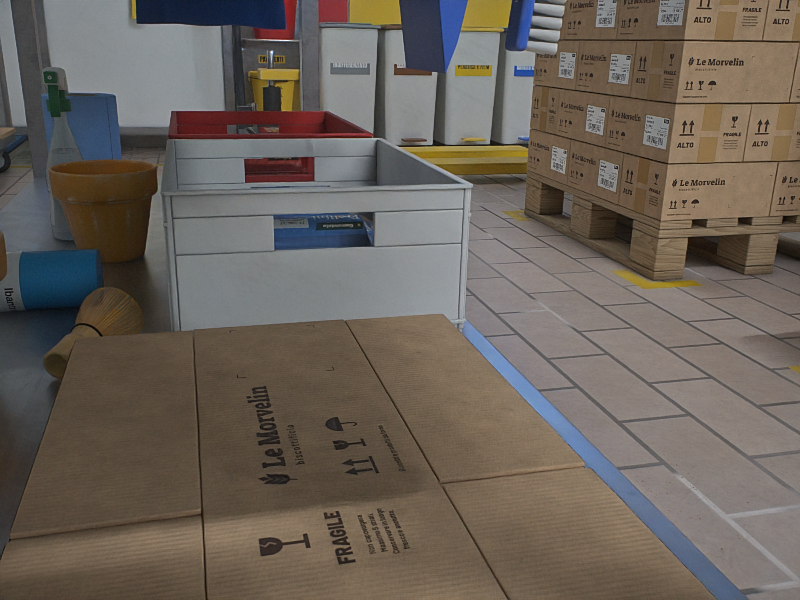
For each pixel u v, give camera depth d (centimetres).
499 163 323.4
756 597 83.5
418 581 38.7
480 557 40.6
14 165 341.0
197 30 332.6
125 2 322.8
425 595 37.8
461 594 37.9
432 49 116.8
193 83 338.5
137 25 326.4
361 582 38.6
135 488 46.2
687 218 191.8
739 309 175.0
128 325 88.0
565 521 43.9
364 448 51.2
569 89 232.5
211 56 337.0
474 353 67.3
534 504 45.4
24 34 167.6
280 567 39.5
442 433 53.4
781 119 189.9
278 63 423.8
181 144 109.9
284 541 41.6
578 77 225.5
